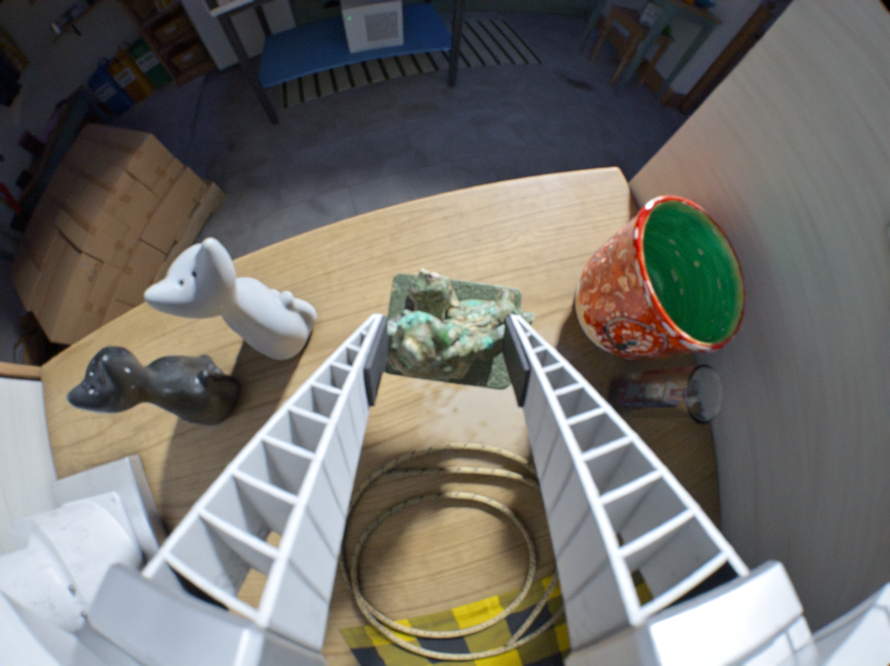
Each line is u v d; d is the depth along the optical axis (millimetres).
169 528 173
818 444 103
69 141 882
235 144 1219
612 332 168
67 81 760
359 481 191
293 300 172
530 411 83
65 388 181
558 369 81
